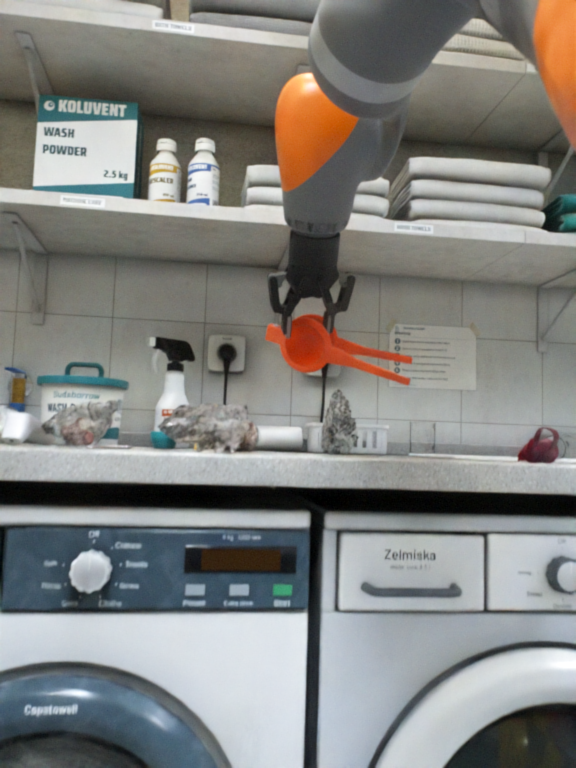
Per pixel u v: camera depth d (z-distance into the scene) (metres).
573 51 0.282
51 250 1.425
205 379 1.462
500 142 1.590
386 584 0.859
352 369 1.510
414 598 0.862
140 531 0.824
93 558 0.792
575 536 0.902
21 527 0.807
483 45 1.348
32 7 1.178
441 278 1.546
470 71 1.299
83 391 1.148
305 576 0.846
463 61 1.284
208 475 0.810
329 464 0.832
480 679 0.833
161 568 0.823
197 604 0.824
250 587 0.835
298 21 1.309
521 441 1.550
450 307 1.557
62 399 1.146
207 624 0.828
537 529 0.894
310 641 0.916
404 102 0.774
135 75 1.353
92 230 1.278
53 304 1.432
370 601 0.854
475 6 0.465
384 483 0.840
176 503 0.896
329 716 0.838
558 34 0.302
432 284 1.556
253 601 0.834
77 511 0.815
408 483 0.844
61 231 1.291
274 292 1.002
